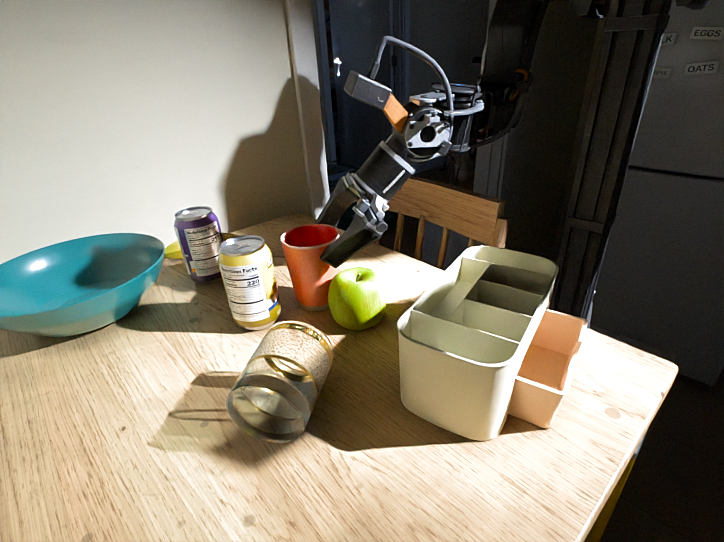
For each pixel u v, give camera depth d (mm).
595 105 587
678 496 1035
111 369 470
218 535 299
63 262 627
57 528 309
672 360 812
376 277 501
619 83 557
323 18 2733
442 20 3505
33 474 352
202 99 738
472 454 348
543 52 1473
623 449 345
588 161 630
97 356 493
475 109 470
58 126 611
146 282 535
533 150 1672
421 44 3432
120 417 405
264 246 492
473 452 350
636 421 370
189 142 747
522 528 293
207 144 771
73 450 372
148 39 652
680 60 1068
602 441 353
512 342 338
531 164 1701
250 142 828
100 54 617
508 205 1683
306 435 375
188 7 675
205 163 780
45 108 594
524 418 374
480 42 3947
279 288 618
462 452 350
